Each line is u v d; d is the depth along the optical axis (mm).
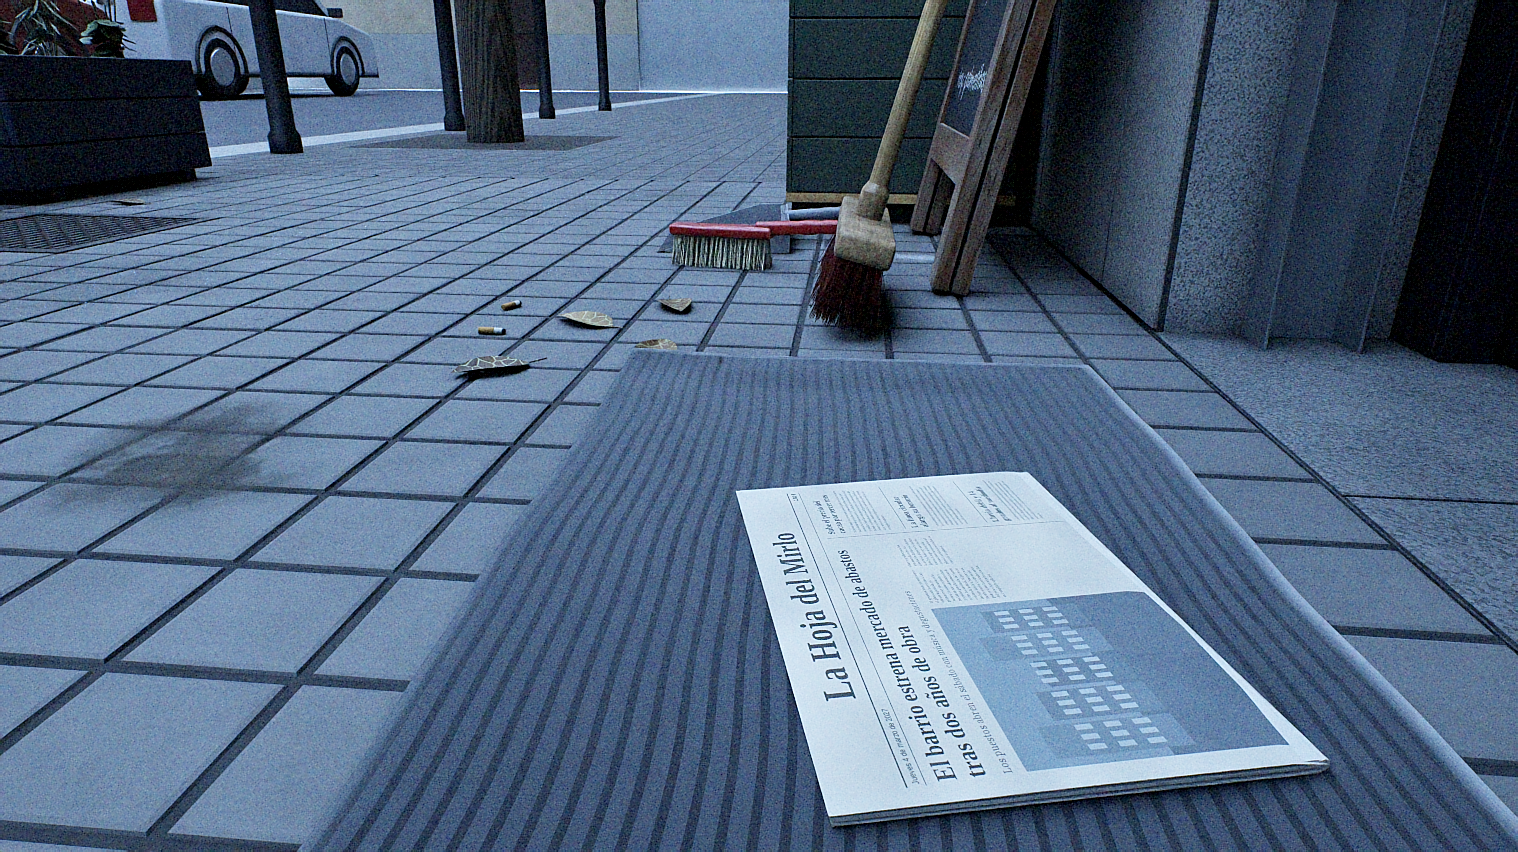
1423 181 960
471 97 3843
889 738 381
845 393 819
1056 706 398
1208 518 582
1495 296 905
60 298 1174
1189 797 362
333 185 2376
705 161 3113
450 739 386
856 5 1662
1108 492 620
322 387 846
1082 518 586
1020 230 1733
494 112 3850
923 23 1017
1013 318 1104
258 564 547
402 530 584
